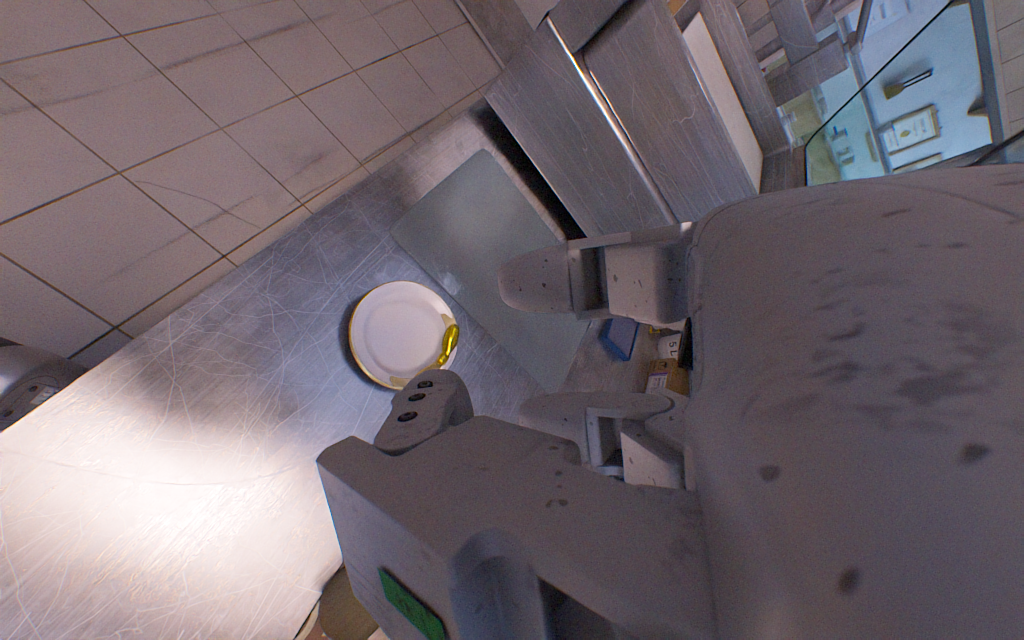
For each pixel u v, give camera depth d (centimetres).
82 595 23.7
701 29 67.7
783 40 89.2
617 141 51.2
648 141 50.7
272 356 33.1
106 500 25.2
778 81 94.3
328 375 35.8
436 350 43.2
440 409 6.6
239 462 30.1
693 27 64.2
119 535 25.2
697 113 45.7
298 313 35.1
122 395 26.6
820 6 110.7
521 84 51.5
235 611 28.2
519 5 177.5
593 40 46.5
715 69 68.6
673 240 8.1
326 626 26.8
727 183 50.0
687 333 5.2
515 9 179.4
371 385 38.3
